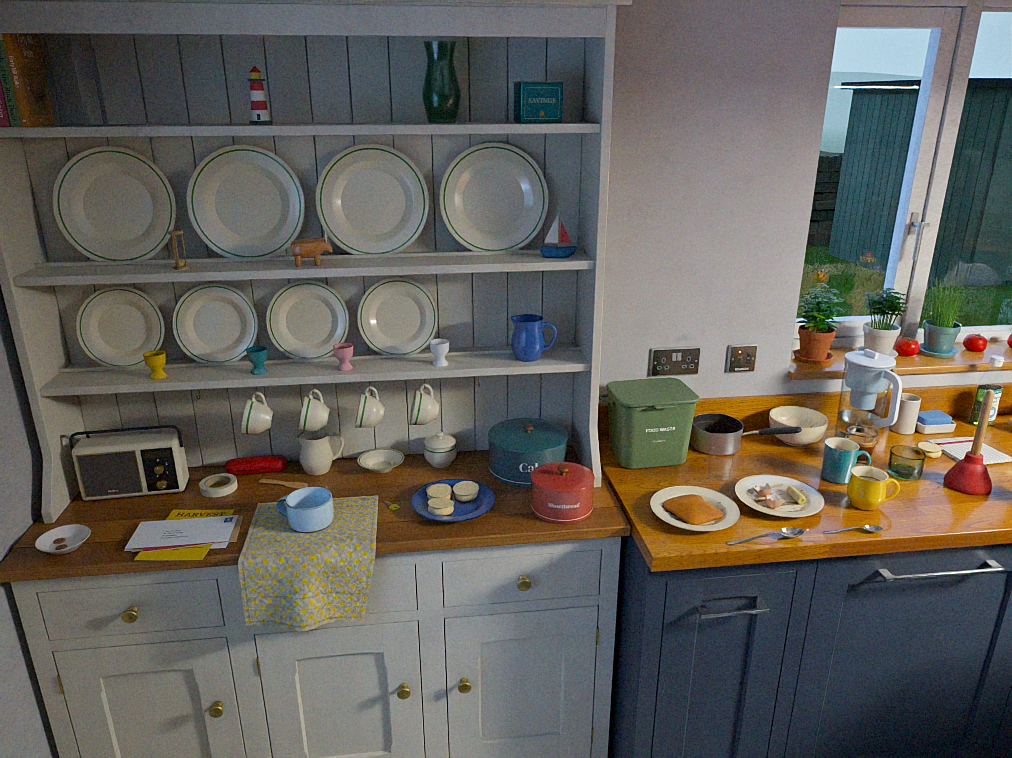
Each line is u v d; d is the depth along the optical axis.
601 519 1.767
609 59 1.613
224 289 1.853
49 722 1.794
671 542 1.657
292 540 1.677
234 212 1.782
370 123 1.709
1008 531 1.708
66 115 1.684
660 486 1.896
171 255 1.820
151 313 1.839
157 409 1.951
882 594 1.770
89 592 1.649
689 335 2.110
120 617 1.681
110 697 1.763
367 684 1.846
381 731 1.904
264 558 1.611
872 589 1.761
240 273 1.684
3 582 1.626
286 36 1.685
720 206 1.990
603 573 1.809
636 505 1.808
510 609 1.811
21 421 1.732
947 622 1.829
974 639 1.861
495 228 1.867
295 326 1.896
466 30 1.557
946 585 1.786
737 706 1.837
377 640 1.793
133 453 1.814
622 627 1.882
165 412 1.956
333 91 1.738
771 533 1.662
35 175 1.719
